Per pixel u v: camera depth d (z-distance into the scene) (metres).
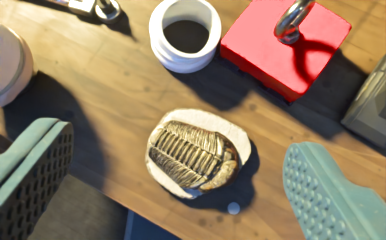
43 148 0.088
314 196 0.093
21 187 0.075
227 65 0.347
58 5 0.377
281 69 0.299
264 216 0.322
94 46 0.365
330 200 0.084
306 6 0.250
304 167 0.100
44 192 0.089
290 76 0.298
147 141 0.339
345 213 0.078
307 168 0.099
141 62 0.360
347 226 0.075
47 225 1.140
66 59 0.361
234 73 0.358
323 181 0.090
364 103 0.322
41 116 0.345
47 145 0.090
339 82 0.356
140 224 0.911
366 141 0.341
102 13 0.358
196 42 0.367
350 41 0.368
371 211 0.079
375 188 0.329
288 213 0.323
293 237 0.317
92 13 0.361
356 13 0.377
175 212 0.322
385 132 0.318
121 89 0.353
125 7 0.377
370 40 0.369
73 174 0.331
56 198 1.162
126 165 0.333
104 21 0.364
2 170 0.076
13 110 0.346
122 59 0.361
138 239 0.901
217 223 0.320
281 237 0.317
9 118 0.344
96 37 0.367
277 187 0.329
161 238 0.902
